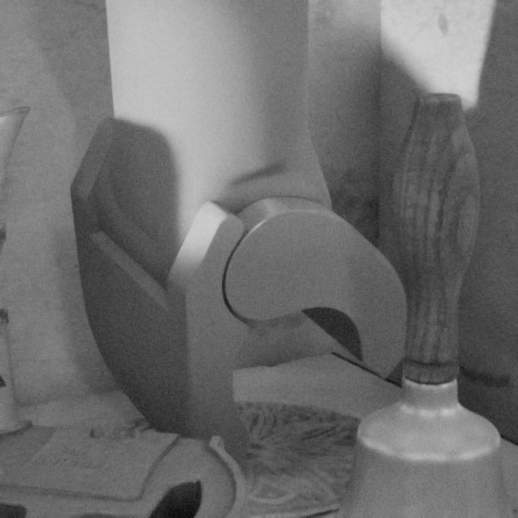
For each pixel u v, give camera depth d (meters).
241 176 0.442
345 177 0.682
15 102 0.601
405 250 0.411
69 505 0.371
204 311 0.447
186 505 0.387
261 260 0.449
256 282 0.453
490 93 0.604
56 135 0.612
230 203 0.447
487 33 0.601
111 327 0.506
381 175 0.688
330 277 0.470
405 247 0.411
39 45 0.601
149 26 0.418
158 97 0.430
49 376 0.632
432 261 0.407
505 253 0.606
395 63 0.667
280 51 0.425
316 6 0.657
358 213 0.689
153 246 0.460
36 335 0.625
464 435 0.416
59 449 0.407
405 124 0.665
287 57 0.429
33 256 0.617
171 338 0.459
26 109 0.468
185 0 0.408
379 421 0.428
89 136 0.619
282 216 0.445
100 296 0.506
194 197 0.443
